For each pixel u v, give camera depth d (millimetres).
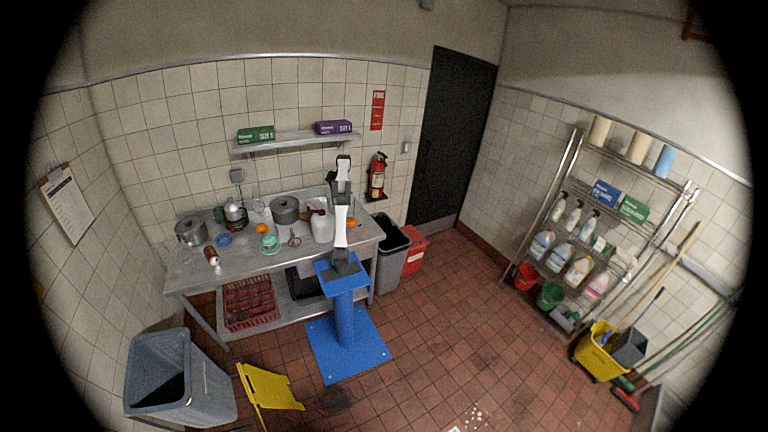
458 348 1564
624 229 1226
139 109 758
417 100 1681
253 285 1610
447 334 1673
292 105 1244
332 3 1019
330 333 1581
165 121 875
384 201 2064
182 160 1028
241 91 1044
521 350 1523
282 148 1350
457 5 1367
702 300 671
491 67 1888
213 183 1202
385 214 2015
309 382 1239
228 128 1105
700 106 610
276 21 937
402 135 1787
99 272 562
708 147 619
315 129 1333
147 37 615
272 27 945
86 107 530
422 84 1624
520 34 1594
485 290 2097
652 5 588
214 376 831
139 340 619
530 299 1997
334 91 1333
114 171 788
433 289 2081
